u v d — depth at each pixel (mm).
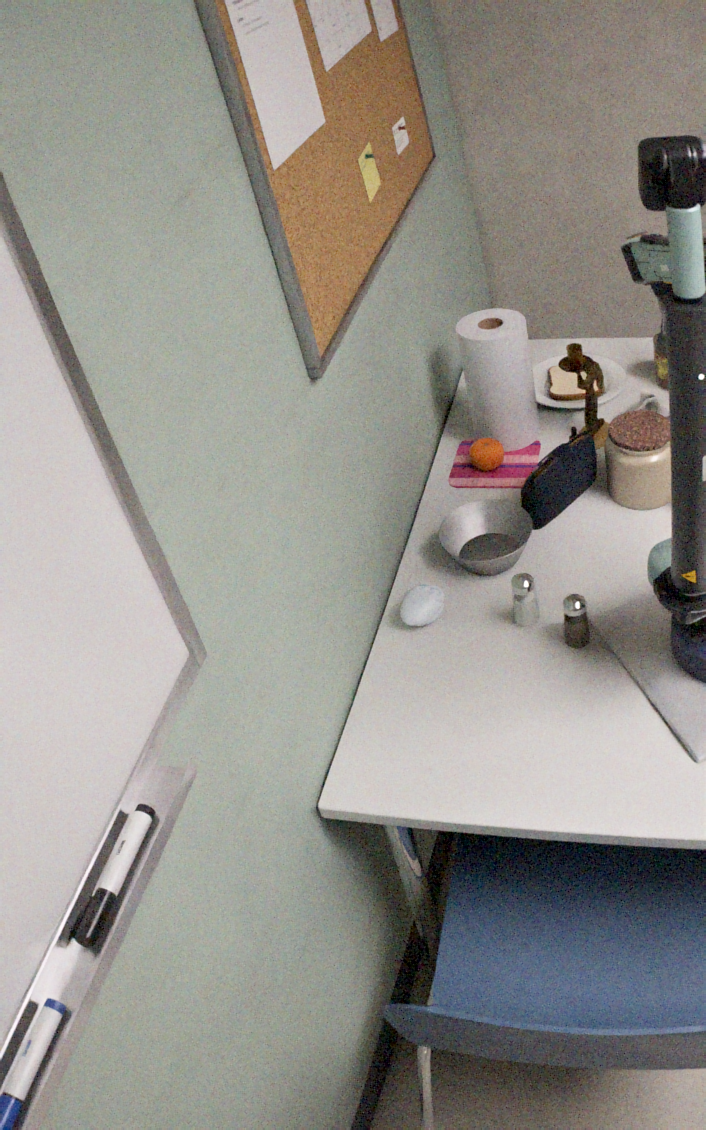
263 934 1112
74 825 742
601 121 1864
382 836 1541
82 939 703
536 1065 1554
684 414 907
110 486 784
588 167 1952
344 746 1313
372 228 1389
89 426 746
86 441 750
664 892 1290
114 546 792
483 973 1287
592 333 2249
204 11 890
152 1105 866
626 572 1414
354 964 1436
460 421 1823
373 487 1445
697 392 883
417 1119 1535
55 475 714
